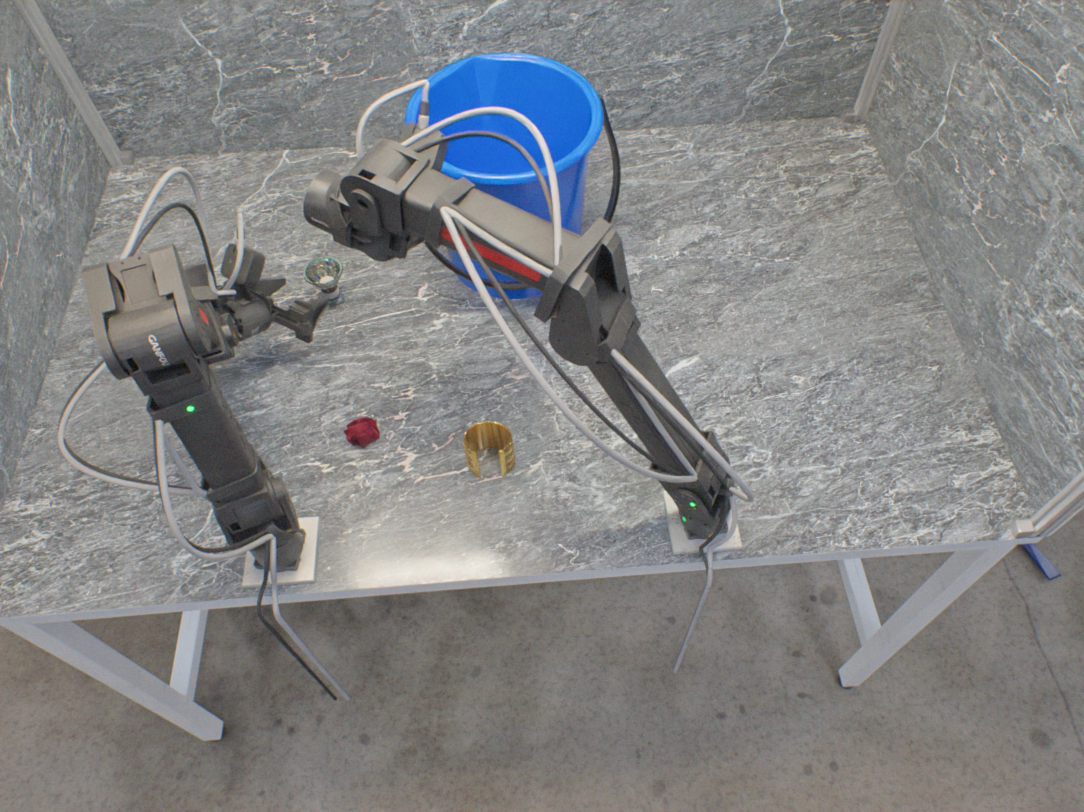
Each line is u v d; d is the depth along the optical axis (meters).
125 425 1.182
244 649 1.792
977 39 1.149
